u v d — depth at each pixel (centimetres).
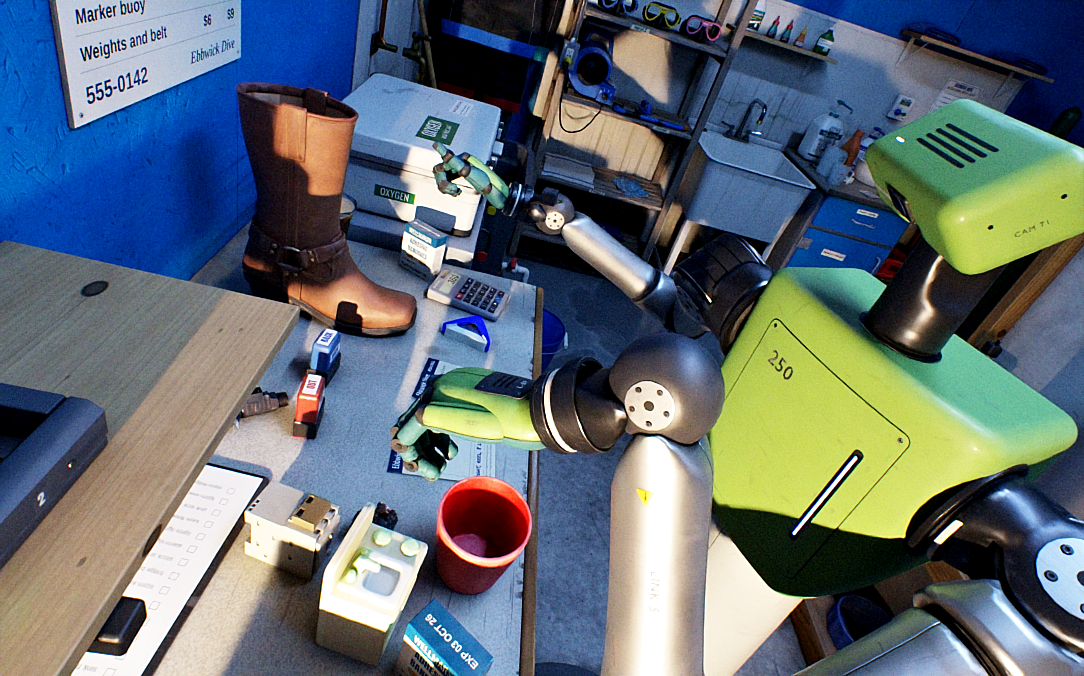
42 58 57.2
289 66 119.5
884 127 330.5
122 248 77.7
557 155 334.8
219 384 50.3
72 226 67.1
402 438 43.4
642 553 36.7
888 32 304.3
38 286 53.8
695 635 38.1
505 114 295.0
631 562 37.3
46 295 53.1
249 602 60.1
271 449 75.7
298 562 62.3
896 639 45.4
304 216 87.6
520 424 39.9
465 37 244.8
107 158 70.3
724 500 69.4
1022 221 42.0
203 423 46.7
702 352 36.0
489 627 64.7
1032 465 52.1
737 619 76.7
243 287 100.4
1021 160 42.1
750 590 73.9
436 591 66.4
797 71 314.7
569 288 316.5
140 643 54.3
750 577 73.2
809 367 58.9
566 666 149.4
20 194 58.5
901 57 310.0
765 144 334.3
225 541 64.2
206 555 62.3
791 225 311.7
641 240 369.8
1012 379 57.0
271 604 60.5
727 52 270.7
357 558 55.4
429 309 110.0
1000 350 153.3
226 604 59.4
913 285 53.4
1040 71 298.2
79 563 36.0
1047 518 46.4
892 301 55.2
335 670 57.2
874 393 53.3
